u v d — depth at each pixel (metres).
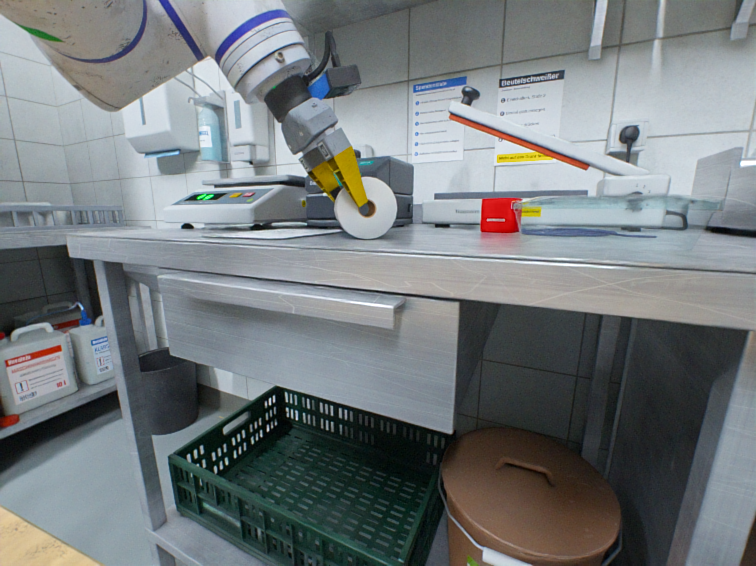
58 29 0.236
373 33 0.954
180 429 1.452
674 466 0.493
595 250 0.317
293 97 0.383
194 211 0.695
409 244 0.377
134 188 1.580
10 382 1.226
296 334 0.418
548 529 0.477
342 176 0.412
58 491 1.123
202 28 0.340
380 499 0.868
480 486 0.556
